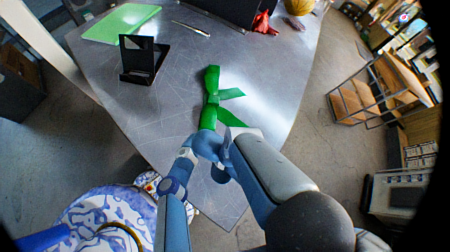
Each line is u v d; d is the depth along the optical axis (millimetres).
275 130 211
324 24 3157
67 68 221
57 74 1362
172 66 256
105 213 257
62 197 752
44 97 1155
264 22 328
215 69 251
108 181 909
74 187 821
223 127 206
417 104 1060
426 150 656
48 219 621
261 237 802
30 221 551
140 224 261
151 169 882
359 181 1025
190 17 357
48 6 1545
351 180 1035
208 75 228
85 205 256
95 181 887
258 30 340
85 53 261
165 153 180
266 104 234
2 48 703
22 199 617
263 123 215
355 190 975
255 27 341
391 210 540
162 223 53
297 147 1205
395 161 1018
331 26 3246
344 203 914
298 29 402
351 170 1093
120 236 212
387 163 1131
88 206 257
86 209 251
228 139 64
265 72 273
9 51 769
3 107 718
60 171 853
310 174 1074
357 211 855
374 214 697
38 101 1099
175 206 64
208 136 84
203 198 156
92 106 1209
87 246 151
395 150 1094
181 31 316
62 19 1953
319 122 1372
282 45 336
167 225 52
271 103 236
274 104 236
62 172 854
